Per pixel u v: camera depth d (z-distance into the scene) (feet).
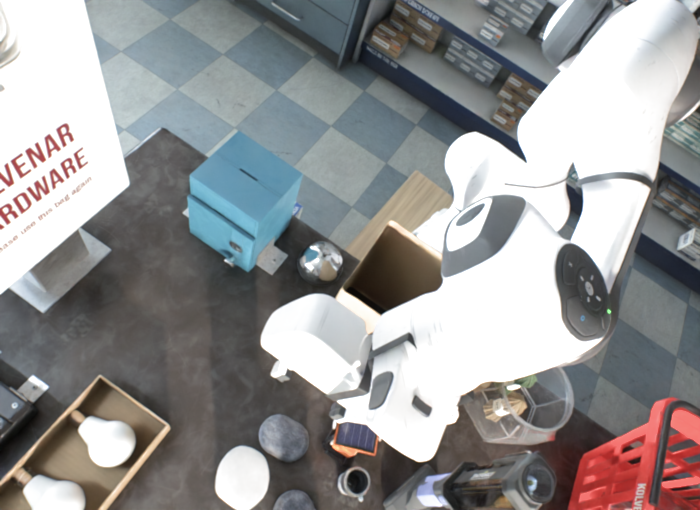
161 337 2.646
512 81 7.531
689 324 7.296
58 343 2.509
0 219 1.827
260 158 2.636
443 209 4.281
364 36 7.633
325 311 1.470
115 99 6.602
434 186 4.411
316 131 7.207
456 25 6.716
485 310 1.164
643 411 6.428
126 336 2.605
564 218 2.981
